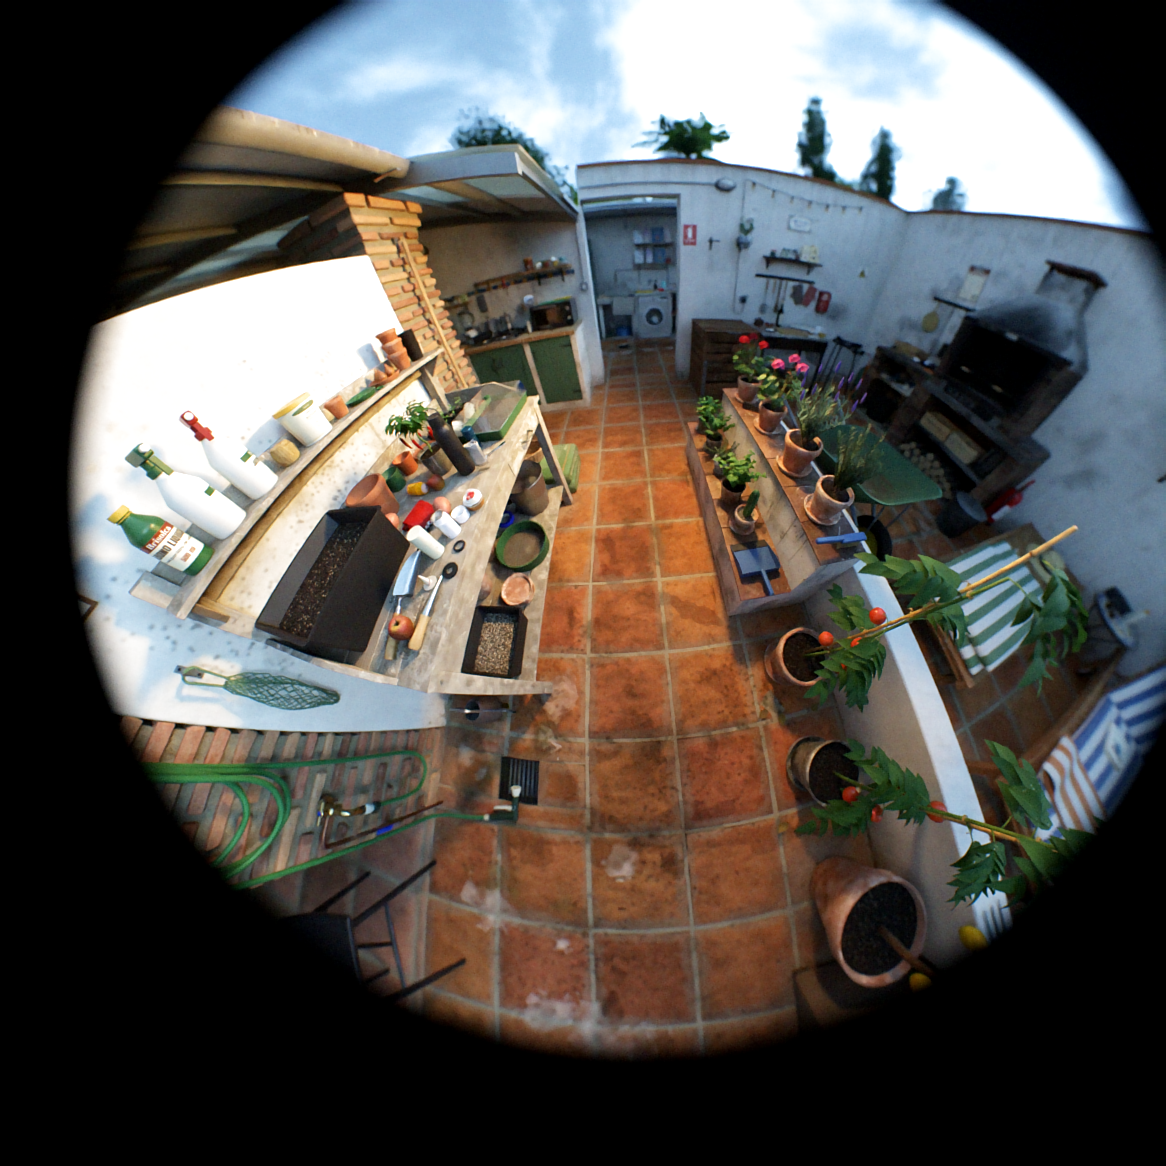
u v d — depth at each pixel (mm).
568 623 1286
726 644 1172
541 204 1405
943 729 430
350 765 410
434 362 989
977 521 1156
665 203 2671
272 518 382
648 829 633
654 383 3174
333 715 428
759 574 1103
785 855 498
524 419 1081
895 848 349
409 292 881
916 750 446
